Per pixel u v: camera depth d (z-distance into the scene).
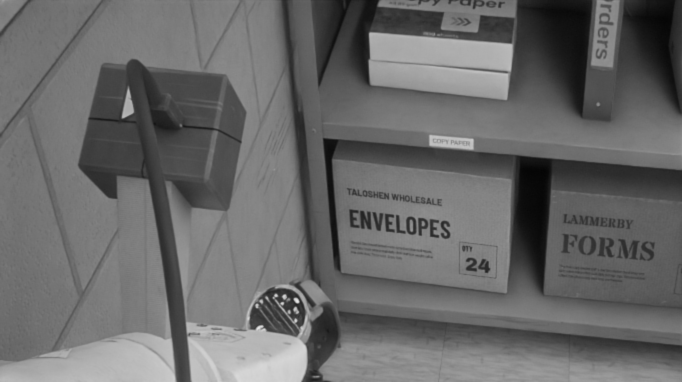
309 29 1.651
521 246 2.137
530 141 1.739
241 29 1.429
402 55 1.804
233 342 0.493
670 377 2.041
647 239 1.920
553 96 1.847
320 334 0.656
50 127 0.884
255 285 1.582
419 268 2.017
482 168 1.884
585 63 1.939
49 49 0.874
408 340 2.093
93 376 0.350
